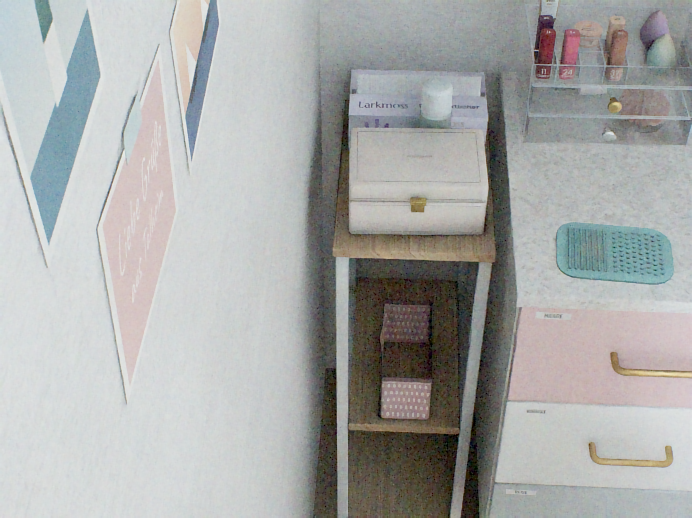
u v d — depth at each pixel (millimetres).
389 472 2207
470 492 2175
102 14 477
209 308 794
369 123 1746
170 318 652
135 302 554
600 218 1587
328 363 2378
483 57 1839
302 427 1761
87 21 449
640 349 1554
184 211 683
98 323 489
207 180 765
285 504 1496
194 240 722
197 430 761
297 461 1682
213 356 820
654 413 1647
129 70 529
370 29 1814
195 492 762
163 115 605
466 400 1854
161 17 596
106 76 487
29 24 379
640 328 1526
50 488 427
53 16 405
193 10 682
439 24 1801
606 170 1658
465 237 1647
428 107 1664
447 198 1600
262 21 1043
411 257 1633
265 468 1219
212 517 845
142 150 557
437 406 1939
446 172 1608
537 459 1736
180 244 674
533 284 1498
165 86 613
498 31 1805
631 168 1661
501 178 1816
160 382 629
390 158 1629
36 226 395
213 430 833
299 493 1748
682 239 1557
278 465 1373
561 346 1558
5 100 358
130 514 566
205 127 749
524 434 1696
